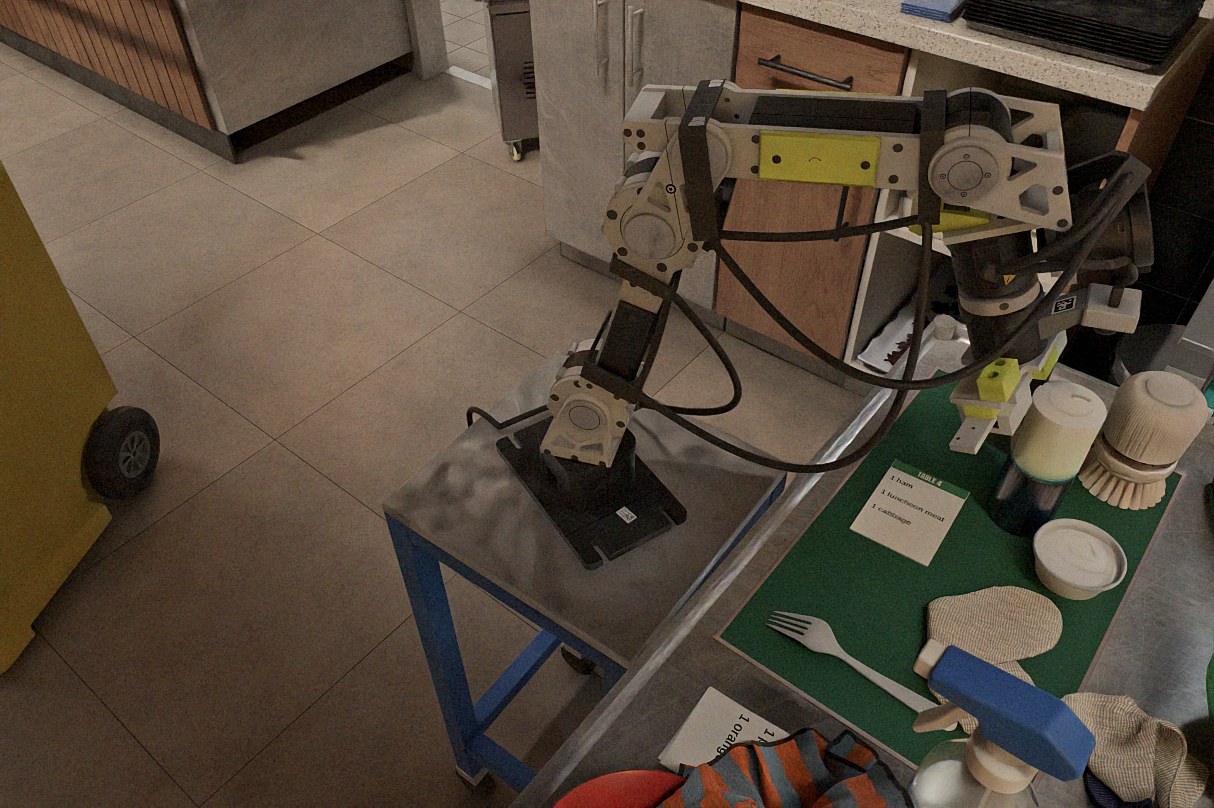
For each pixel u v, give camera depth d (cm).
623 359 84.2
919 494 88.0
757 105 68.8
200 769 158.0
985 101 62.1
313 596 182.7
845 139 63.9
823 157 65.2
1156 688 73.9
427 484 103.9
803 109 67.7
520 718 163.6
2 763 159.4
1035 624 77.5
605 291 251.6
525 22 272.0
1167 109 163.4
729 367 82.1
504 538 98.3
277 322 244.5
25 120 328.5
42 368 173.9
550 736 161.1
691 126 66.3
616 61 203.2
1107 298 68.7
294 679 169.8
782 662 75.8
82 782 156.7
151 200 288.9
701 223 71.0
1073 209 65.2
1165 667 75.2
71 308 179.2
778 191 194.9
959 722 71.0
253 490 202.7
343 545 191.6
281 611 180.4
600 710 71.8
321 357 234.1
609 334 82.6
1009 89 203.3
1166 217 205.9
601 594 93.0
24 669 172.3
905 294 223.4
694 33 186.2
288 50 301.2
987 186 62.6
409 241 270.4
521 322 242.7
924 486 88.7
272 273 260.2
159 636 176.8
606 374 85.1
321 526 195.3
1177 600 79.7
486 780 149.7
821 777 67.6
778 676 74.9
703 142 66.4
